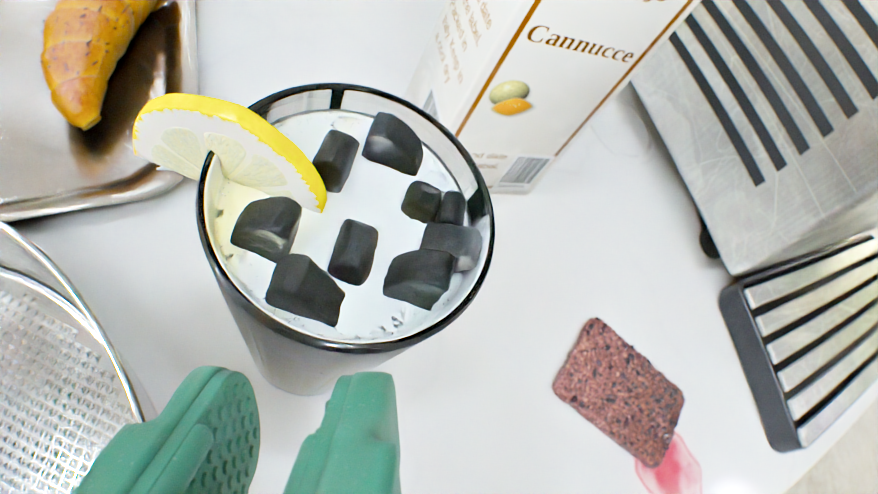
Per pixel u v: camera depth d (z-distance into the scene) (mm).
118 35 257
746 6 316
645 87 421
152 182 252
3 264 197
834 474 1640
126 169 261
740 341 376
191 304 249
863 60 248
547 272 345
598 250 372
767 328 360
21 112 245
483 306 315
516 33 218
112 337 225
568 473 286
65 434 186
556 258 354
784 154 314
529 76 248
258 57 335
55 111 255
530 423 292
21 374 187
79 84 237
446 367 289
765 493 333
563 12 210
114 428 197
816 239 353
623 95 478
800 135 299
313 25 368
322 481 68
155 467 69
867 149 257
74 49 233
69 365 199
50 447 180
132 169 262
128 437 74
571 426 301
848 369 387
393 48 387
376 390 93
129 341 228
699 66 366
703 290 400
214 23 335
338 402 89
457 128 277
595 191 399
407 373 278
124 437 74
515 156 315
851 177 270
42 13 277
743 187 349
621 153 435
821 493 1569
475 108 264
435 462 262
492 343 306
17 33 263
